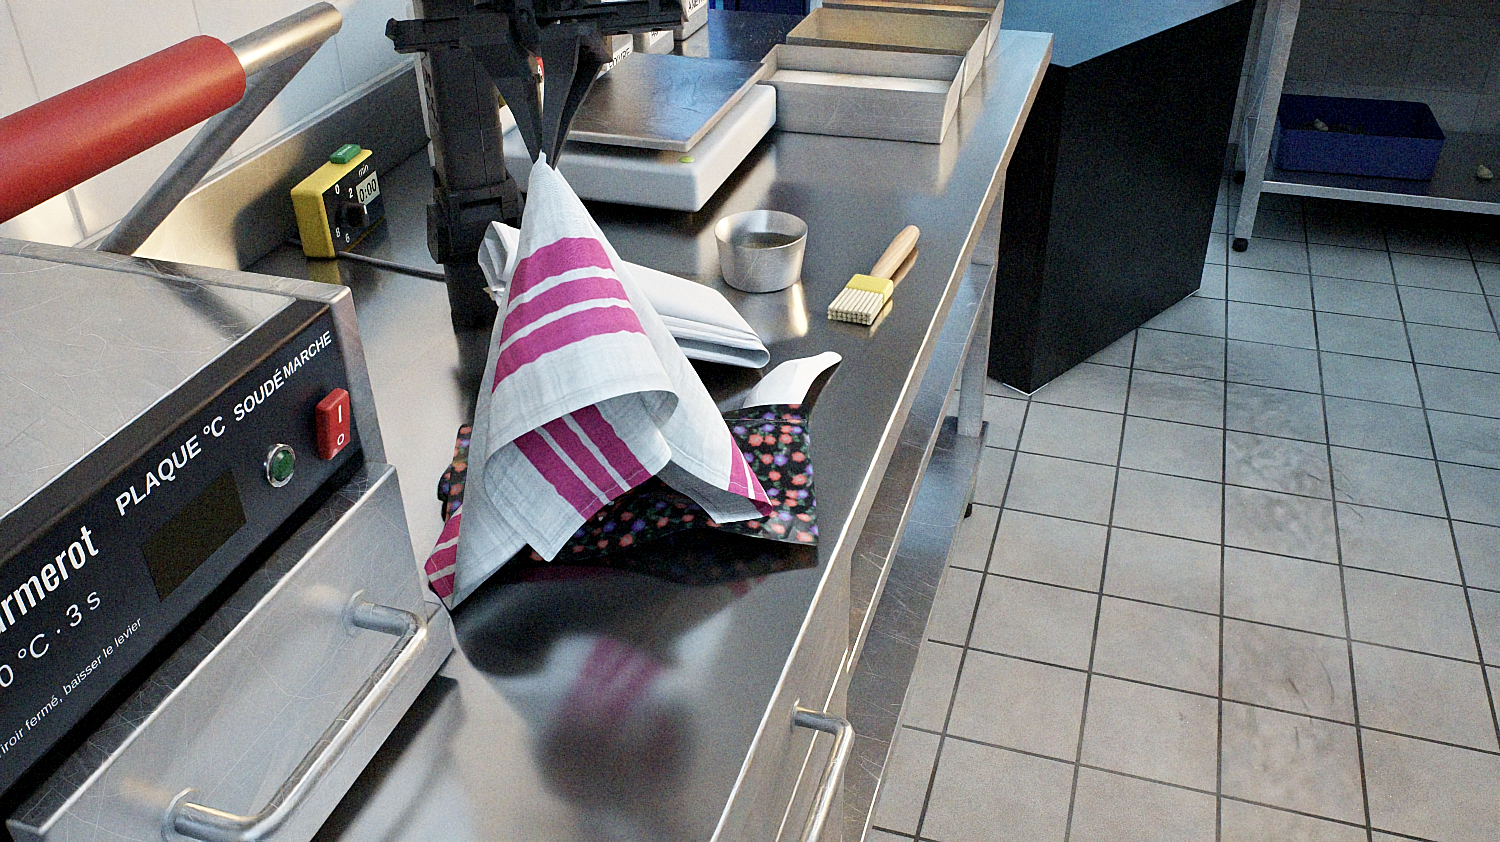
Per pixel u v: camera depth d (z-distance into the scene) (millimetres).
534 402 724
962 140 1547
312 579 627
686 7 1901
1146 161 2700
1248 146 3418
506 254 1042
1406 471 2489
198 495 569
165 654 602
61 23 1037
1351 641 2089
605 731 745
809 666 940
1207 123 2829
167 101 497
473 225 1094
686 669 787
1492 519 2356
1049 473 2503
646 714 756
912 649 1818
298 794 563
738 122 1437
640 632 816
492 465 770
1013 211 2574
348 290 657
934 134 1531
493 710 761
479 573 798
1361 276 3199
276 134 1309
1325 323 2997
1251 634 2107
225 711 577
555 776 717
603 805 699
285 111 1321
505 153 1375
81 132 460
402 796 707
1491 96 3440
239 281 664
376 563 681
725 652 800
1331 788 1833
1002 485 2472
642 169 1333
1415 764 1868
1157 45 2543
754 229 1262
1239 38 2779
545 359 725
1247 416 2664
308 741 645
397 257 1294
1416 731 1922
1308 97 3430
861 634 1353
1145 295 2945
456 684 780
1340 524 2351
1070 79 2370
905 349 1118
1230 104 2871
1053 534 2340
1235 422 2646
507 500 788
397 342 1144
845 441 998
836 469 966
